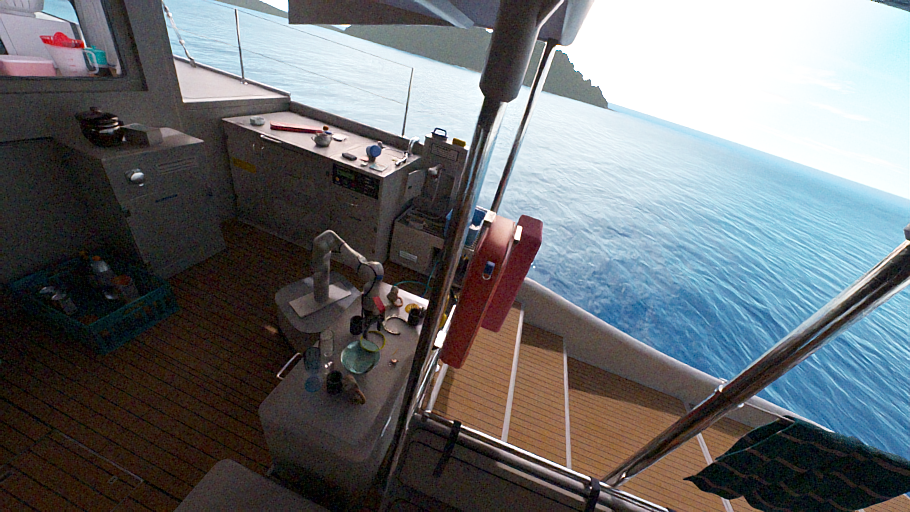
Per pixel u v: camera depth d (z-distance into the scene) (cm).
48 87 143.1
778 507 71.8
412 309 148.1
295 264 246.4
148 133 164.8
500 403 217.2
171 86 190.7
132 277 181.4
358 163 221.2
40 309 159.7
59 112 147.2
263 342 182.5
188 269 212.3
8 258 147.3
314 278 172.6
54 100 144.1
